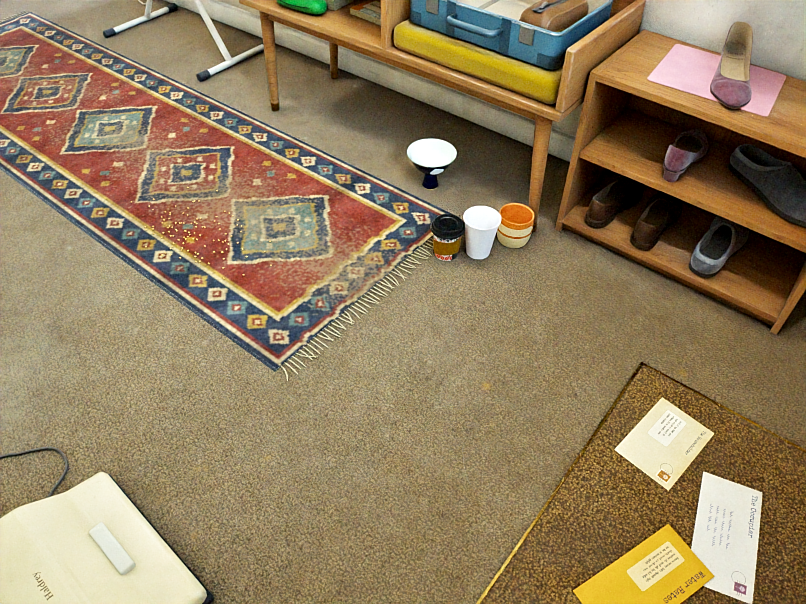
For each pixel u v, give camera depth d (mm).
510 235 1579
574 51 1264
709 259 1451
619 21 1382
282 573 1055
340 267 1555
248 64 2285
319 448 1220
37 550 952
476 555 1081
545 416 1274
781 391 1319
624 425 1256
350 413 1275
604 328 1436
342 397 1301
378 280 1526
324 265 1559
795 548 1082
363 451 1217
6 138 1943
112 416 1261
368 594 1034
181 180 1793
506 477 1182
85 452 1204
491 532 1109
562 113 1365
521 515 1131
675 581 1042
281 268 1551
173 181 1789
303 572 1057
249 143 1922
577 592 1032
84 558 967
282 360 1358
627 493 1156
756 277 1489
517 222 1650
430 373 1345
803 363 1371
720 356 1383
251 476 1177
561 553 1079
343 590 1038
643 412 1277
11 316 1441
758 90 1309
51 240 1622
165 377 1329
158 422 1254
